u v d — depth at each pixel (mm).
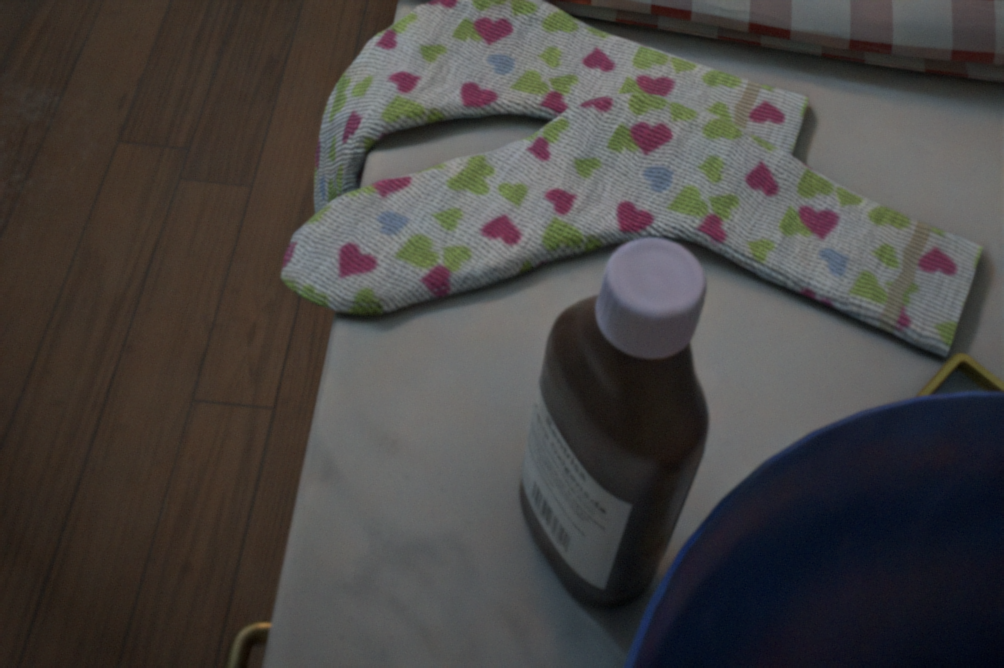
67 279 1530
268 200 1645
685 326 340
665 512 384
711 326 514
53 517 1338
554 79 583
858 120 601
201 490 1378
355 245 509
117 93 1732
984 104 619
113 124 1696
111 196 1618
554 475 402
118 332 1491
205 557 1330
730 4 614
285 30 1850
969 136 603
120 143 1676
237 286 1553
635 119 563
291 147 1707
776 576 399
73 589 1292
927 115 609
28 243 1557
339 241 510
